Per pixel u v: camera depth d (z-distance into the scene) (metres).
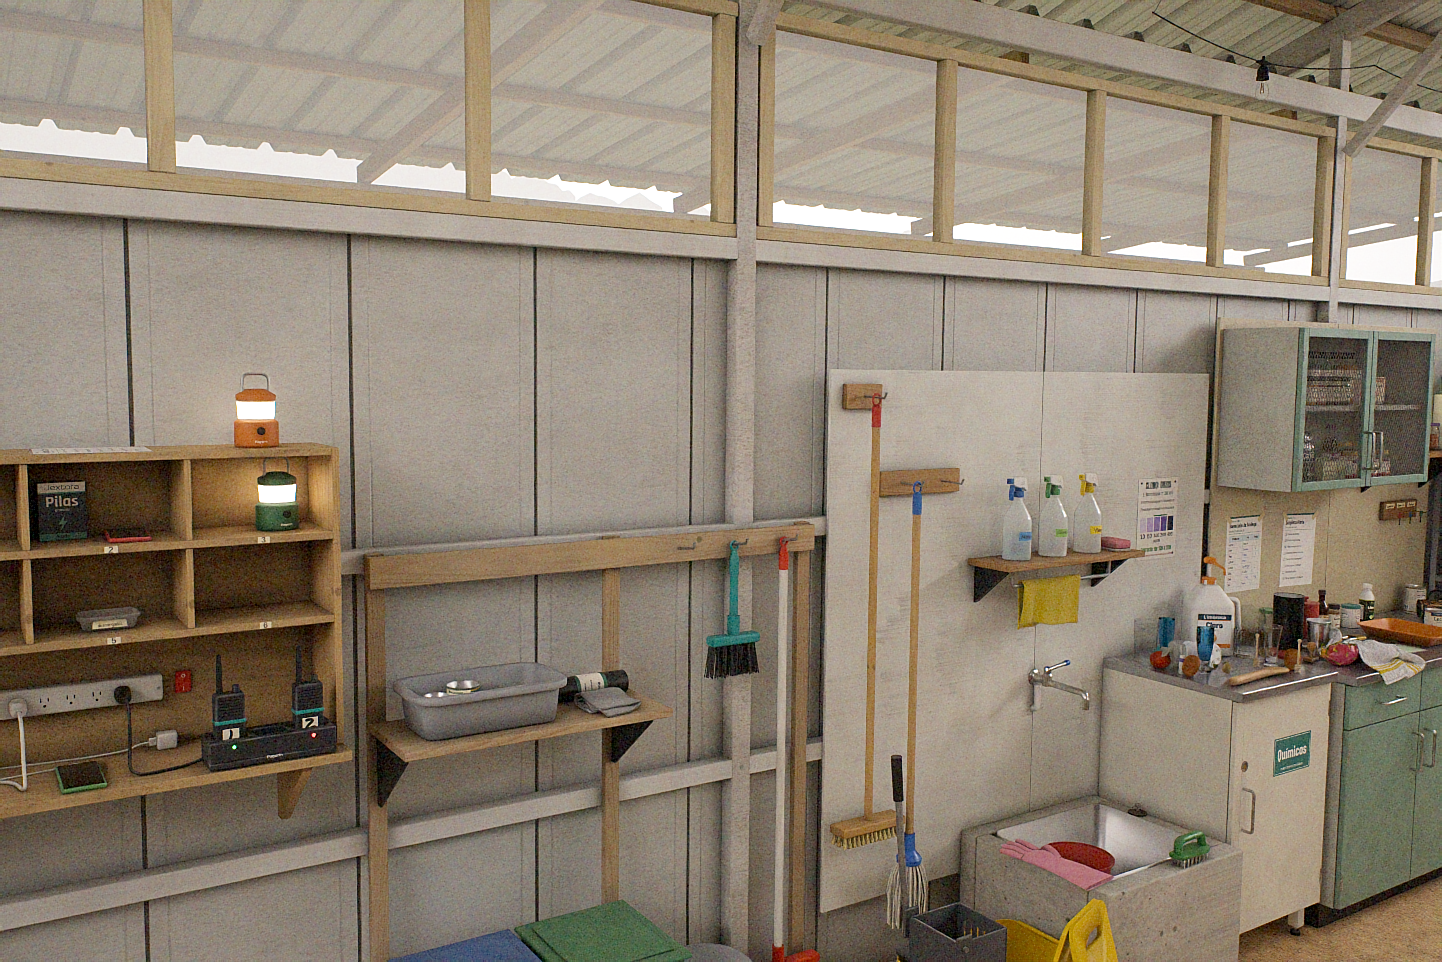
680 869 3.251
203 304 2.496
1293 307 4.594
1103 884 3.340
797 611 3.309
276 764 2.340
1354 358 4.532
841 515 3.382
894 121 4.306
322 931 2.730
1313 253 4.619
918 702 3.597
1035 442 3.787
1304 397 4.045
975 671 3.718
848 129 4.522
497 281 2.842
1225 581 4.382
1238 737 3.645
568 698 2.853
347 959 2.767
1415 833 4.209
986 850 3.640
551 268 2.916
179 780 2.246
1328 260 4.617
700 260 3.142
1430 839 4.270
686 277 3.123
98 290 2.389
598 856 3.109
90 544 2.220
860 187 5.795
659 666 3.167
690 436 3.171
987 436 3.670
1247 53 4.923
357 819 2.760
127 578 2.399
